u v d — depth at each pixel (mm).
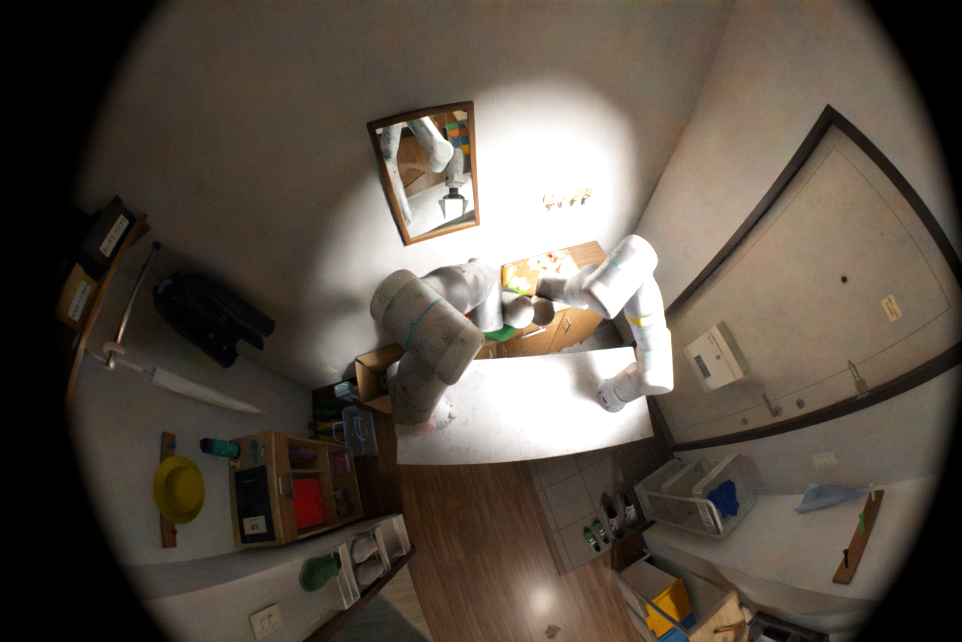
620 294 504
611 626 1056
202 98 281
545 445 961
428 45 486
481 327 736
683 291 1314
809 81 369
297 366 1386
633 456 1660
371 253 986
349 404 1751
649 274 524
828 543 339
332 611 506
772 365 870
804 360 703
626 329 1985
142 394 387
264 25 262
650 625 770
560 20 514
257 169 513
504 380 1087
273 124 452
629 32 567
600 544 1362
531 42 555
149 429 380
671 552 1028
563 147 911
